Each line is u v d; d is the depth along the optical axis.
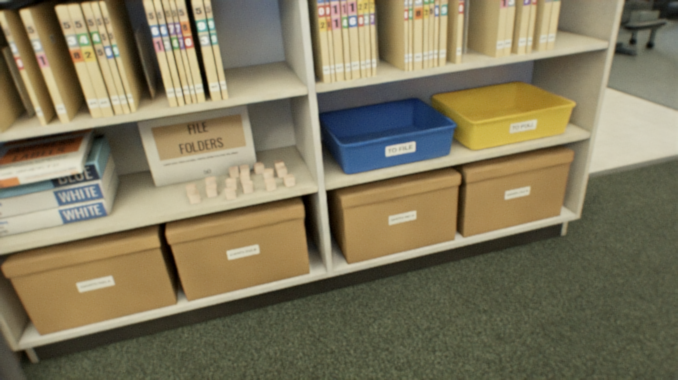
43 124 1.066
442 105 1.535
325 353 1.330
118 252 1.252
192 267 1.338
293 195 1.310
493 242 1.659
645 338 1.291
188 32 1.060
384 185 1.412
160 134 1.323
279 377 1.270
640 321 1.346
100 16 1.000
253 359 1.331
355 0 1.127
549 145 1.472
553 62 1.598
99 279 1.277
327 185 1.325
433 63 1.255
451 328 1.377
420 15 1.179
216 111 1.336
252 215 1.316
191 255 1.320
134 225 1.225
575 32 1.477
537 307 1.425
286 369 1.291
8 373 0.161
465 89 1.654
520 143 1.462
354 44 1.173
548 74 1.633
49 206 1.198
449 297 1.492
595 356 1.251
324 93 1.539
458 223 1.578
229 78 1.317
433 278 1.578
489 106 1.698
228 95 1.170
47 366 1.367
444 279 1.570
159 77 1.383
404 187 1.402
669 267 1.537
